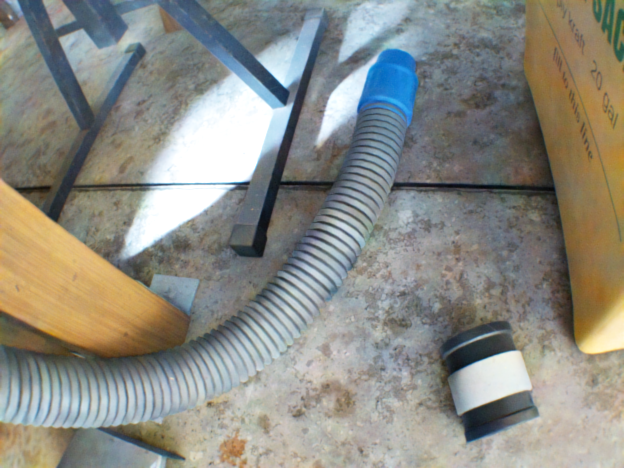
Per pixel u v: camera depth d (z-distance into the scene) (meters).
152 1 0.519
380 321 0.477
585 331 0.362
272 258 0.552
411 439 0.407
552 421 0.371
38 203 0.759
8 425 0.352
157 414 0.366
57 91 0.959
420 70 0.636
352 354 0.468
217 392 0.414
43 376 0.283
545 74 0.461
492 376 0.351
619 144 0.263
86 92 0.898
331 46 0.717
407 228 0.521
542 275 0.446
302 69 0.661
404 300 0.481
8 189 0.289
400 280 0.493
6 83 1.147
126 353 0.424
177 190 0.654
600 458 0.334
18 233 0.300
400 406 0.427
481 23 0.656
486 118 0.563
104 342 0.395
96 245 0.653
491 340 0.370
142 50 0.879
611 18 0.230
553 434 0.365
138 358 0.384
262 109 0.686
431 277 0.484
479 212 0.504
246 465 0.437
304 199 0.581
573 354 0.396
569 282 0.433
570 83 0.366
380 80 0.553
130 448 0.422
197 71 0.792
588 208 0.357
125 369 0.352
